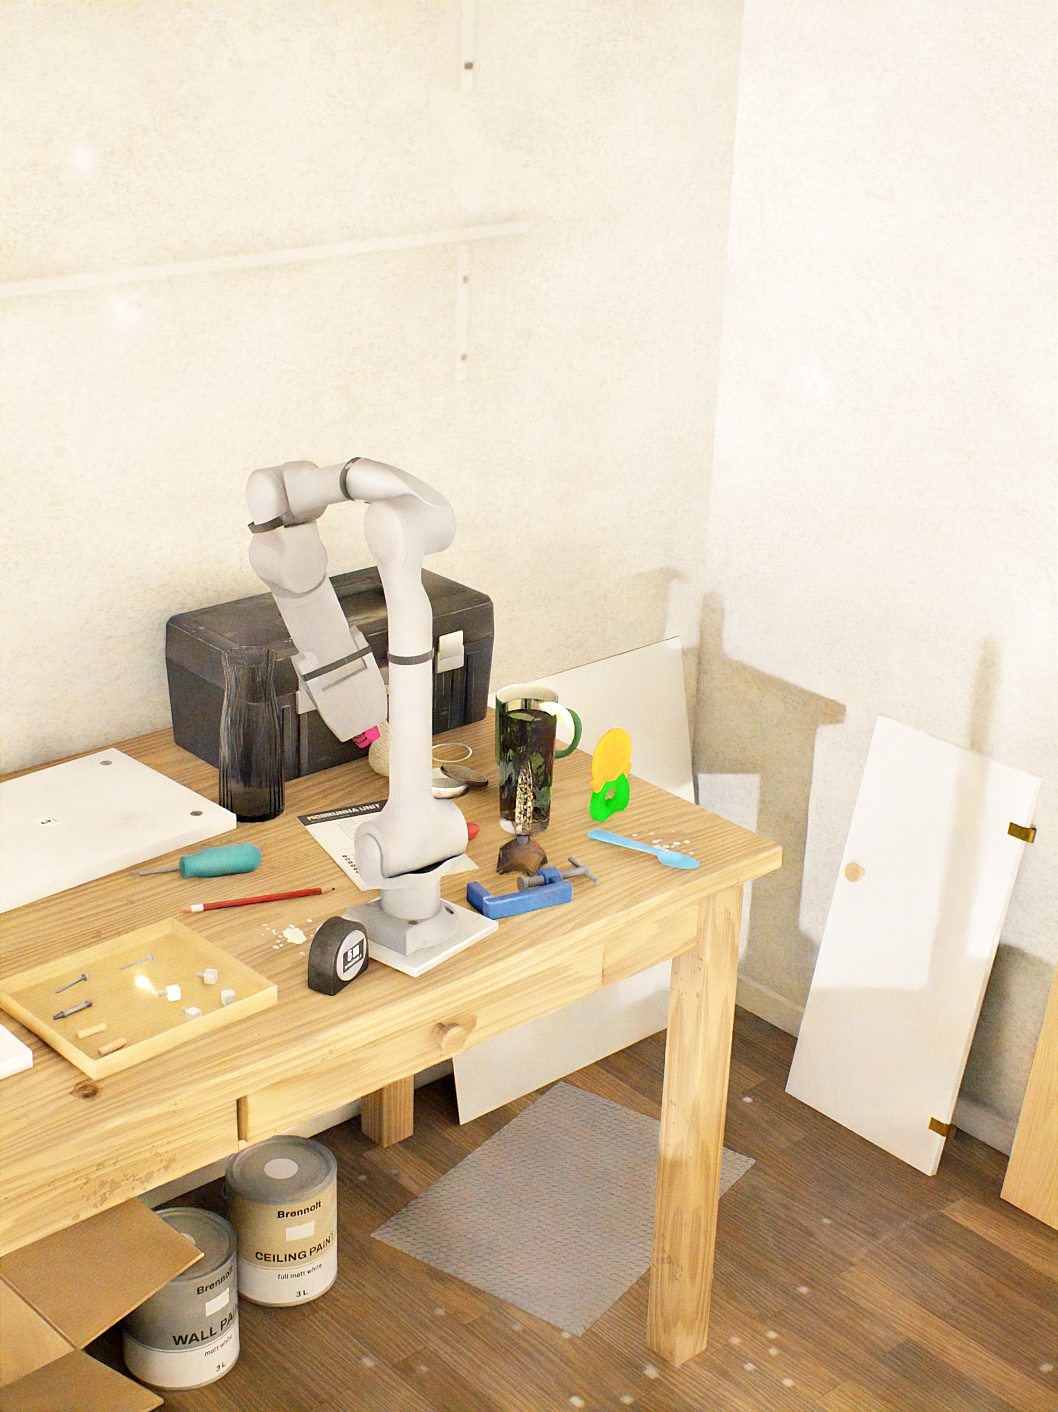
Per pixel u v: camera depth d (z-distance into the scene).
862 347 3.040
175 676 2.625
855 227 2.999
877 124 2.927
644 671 3.360
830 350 3.088
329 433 2.789
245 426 2.693
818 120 3.006
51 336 2.463
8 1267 2.403
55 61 2.358
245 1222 2.761
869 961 3.185
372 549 2.057
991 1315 2.821
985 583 2.968
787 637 3.293
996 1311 2.830
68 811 2.447
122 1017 2.048
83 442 2.538
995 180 2.799
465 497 2.992
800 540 3.223
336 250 2.703
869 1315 2.815
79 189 2.428
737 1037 3.469
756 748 3.405
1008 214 2.795
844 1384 2.686
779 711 3.344
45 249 2.423
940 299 2.913
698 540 3.366
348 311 2.747
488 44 2.766
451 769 2.574
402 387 2.849
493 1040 3.233
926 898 3.104
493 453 3.002
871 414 3.057
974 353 2.890
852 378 3.068
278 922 2.245
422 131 2.737
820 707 3.273
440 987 2.128
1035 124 2.731
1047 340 2.794
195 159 2.520
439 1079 3.327
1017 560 2.916
